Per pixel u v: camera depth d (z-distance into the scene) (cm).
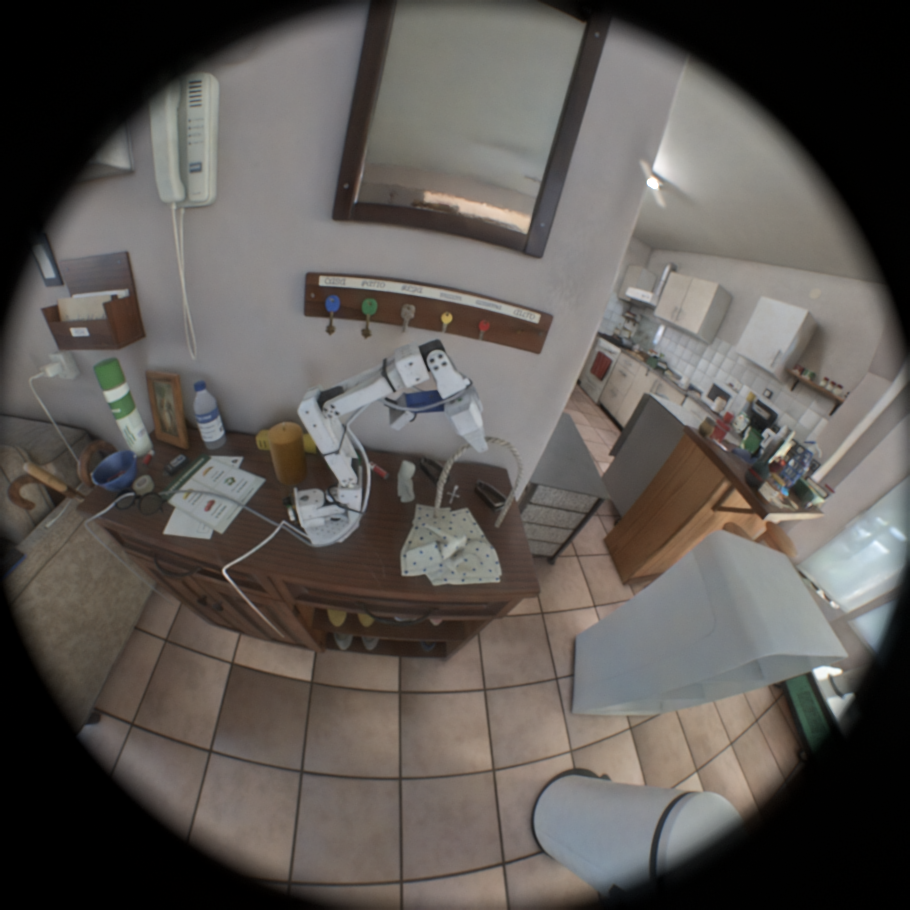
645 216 197.1
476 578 44.3
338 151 26.3
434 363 29.5
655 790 31.3
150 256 28.9
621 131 23.8
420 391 36.3
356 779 51.9
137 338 36.2
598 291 44.2
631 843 21.9
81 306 25.9
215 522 38.3
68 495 30.9
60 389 39.0
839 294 82.7
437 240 38.4
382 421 60.7
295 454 46.7
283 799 40.3
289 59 14.9
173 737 40.7
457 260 40.9
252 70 14.7
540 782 57.7
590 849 26.6
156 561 35.4
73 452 43.0
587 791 43.5
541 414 62.0
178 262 29.4
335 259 38.7
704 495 97.2
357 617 71.4
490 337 48.8
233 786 37.9
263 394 53.5
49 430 39.7
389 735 67.1
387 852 35.3
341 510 43.4
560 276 42.7
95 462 51.6
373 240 37.4
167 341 40.9
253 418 56.9
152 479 39.2
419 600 47.3
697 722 71.3
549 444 134.9
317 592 44.1
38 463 33.0
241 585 43.3
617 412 312.1
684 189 115.8
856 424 74.5
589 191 31.9
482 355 52.6
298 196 30.2
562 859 30.6
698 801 22.3
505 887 29.6
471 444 38.3
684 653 48.5
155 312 36.2
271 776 44.6
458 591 41.9
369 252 38.7
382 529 48.1
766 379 155.3
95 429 50.2
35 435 36.1
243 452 53.1
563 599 127.2
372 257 39.3
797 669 35.4
